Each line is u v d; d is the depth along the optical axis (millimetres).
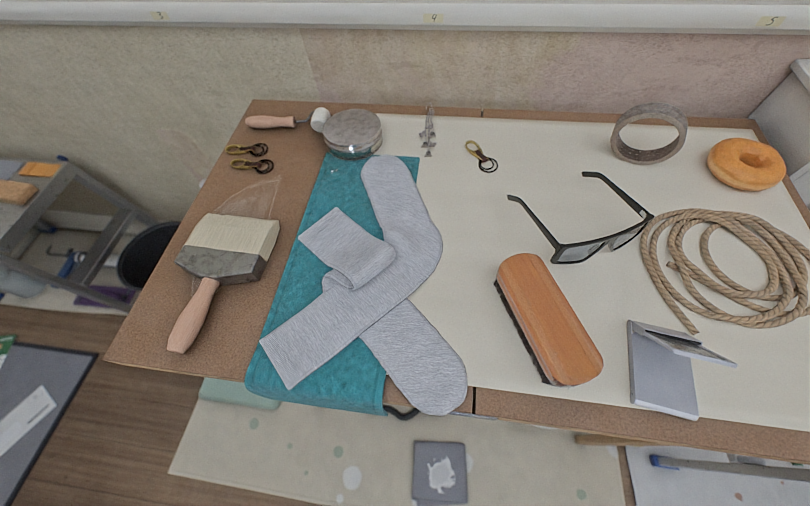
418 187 580
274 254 526
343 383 414
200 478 998
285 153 642
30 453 1056
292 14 594
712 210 502
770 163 521
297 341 441
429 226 528
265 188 599
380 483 968
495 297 469
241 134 678
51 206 1404
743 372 403
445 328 450
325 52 668
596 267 484
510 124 650
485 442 1007
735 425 376
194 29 664
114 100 852
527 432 1014
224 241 509
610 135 619
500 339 439
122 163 1078
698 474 940
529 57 623
